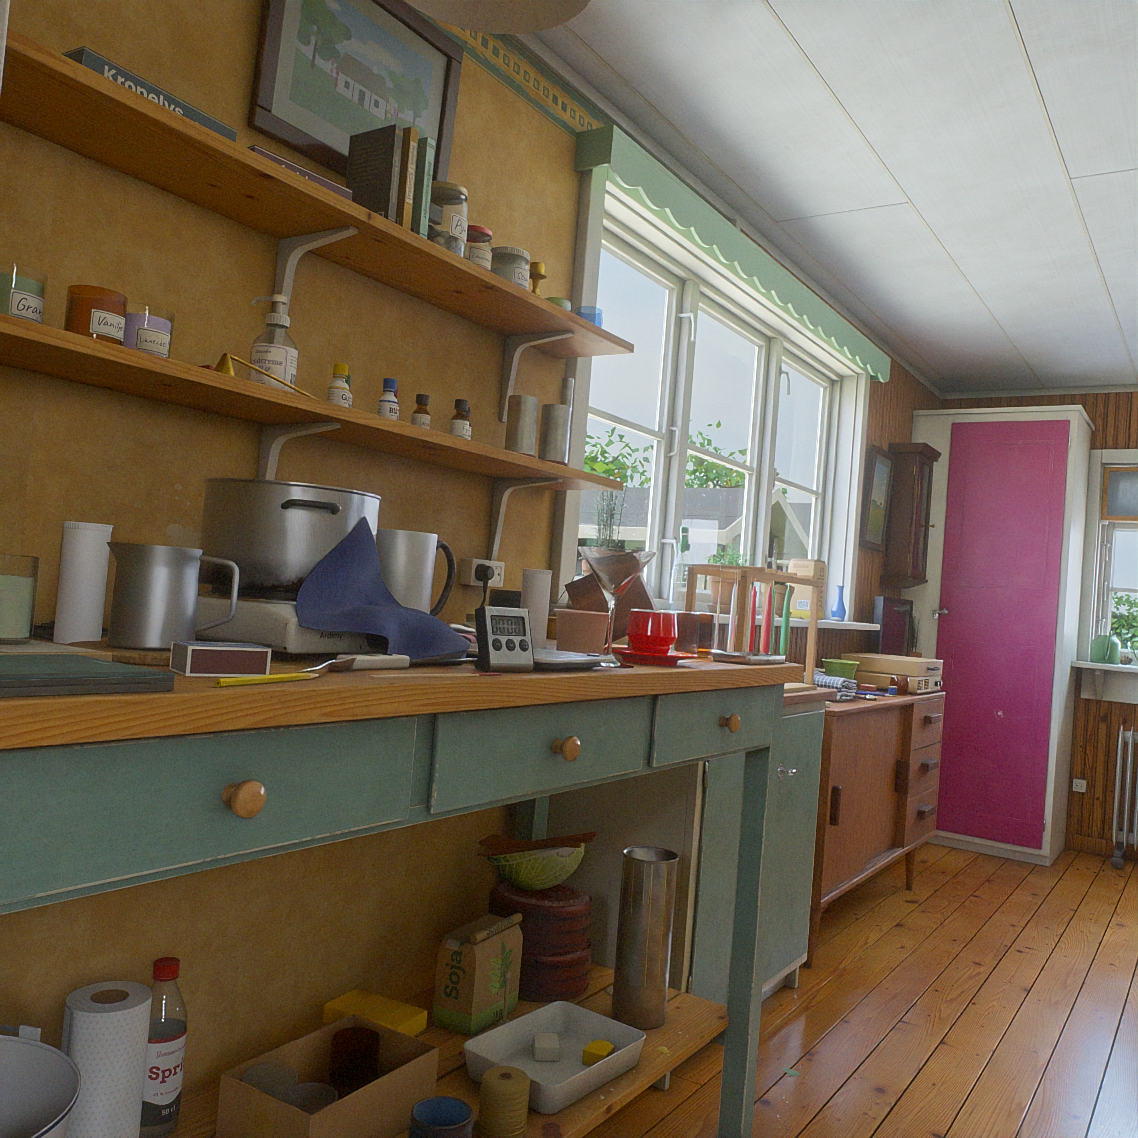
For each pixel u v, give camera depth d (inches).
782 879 96.58
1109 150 95.26
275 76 61.24
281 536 46.53
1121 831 172.76
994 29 77.40
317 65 64.24
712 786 82.24
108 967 55.87
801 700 96.20
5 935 51.02
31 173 50.19
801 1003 100.81
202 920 60.91
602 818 85.28
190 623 40.34
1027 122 91.19
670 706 58.83
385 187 62.79
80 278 52.56
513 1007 71.24
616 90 91.34
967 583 176.57
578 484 82.55
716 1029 71.71
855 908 134.72
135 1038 47.12
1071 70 82.23
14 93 45.77
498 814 85.36
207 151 50.49
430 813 42.00
